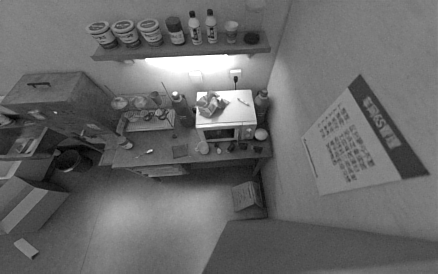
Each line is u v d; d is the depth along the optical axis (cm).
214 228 175.7
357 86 44.9
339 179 54.8
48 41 90.6
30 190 179.5
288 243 37.4
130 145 129.0
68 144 206.5
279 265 23.4
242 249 35.2
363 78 42.8
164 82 124.3
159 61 107.4
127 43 81.5
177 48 85.5
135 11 80.8
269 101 120.6
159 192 194.5
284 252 30.0
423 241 29.7
